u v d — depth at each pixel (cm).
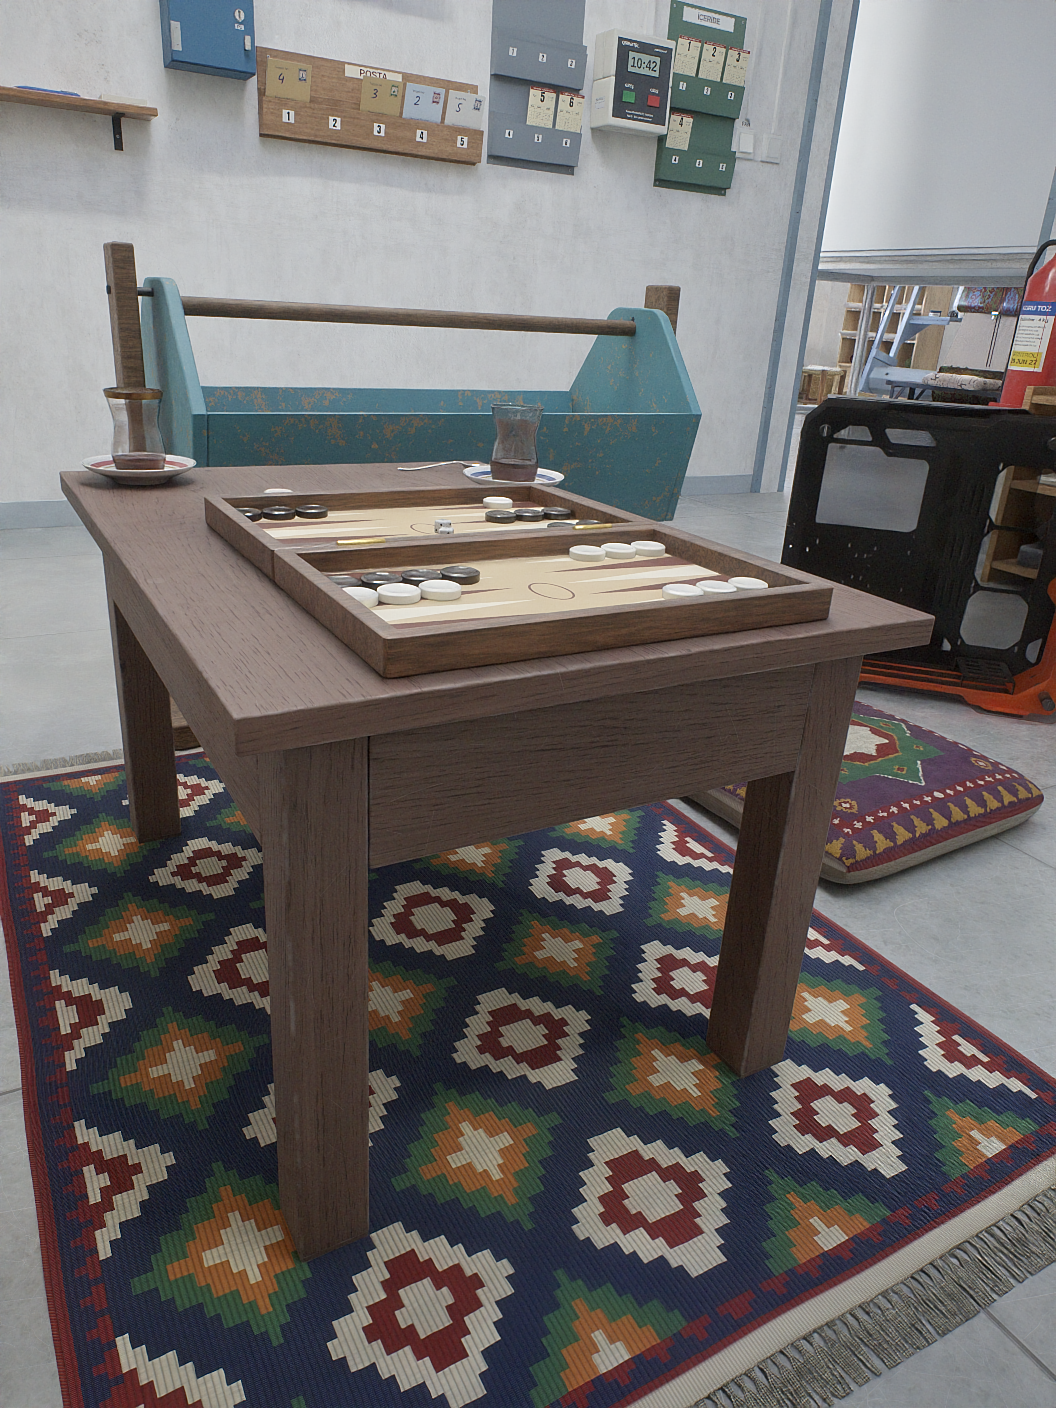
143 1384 58.4
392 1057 84.8
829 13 318.5
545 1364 60.9
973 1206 73.7
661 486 169.9
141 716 109.4
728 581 70.5
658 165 308.6
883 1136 79.6
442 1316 63.4
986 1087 85.4
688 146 309.8
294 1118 61.5
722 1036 85.9
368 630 53.2
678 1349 62.2
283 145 256.2
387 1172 73.6
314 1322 62.5
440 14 263.5
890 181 347.3
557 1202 72.0
